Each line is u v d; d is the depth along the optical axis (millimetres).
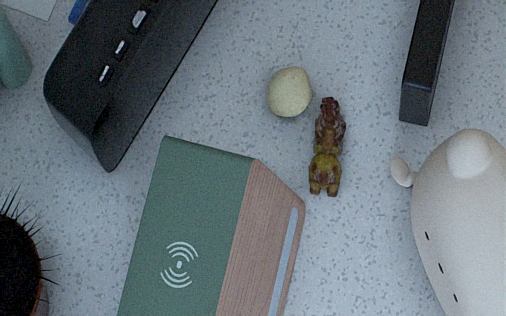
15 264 692
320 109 806
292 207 772
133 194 792
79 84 727
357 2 824
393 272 780
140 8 734
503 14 822
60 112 733
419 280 779
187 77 811
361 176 795
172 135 802
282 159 797
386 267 781
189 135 802
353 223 787
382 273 780
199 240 714
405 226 787
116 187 793
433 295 777
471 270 675
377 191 792
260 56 814
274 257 757
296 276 779
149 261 711
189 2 772
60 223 788
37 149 800
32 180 795
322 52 815
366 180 794
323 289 777
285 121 804
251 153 798
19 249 692
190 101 807
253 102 807
